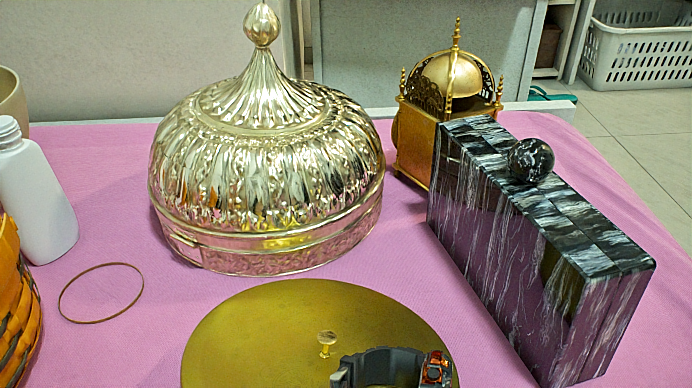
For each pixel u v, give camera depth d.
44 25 0.643
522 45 0.900
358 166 0.447
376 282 0.445
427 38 0.933
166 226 0.462
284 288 0.414
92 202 0.541
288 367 0.336
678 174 1.446
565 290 0.313
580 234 0.323
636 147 1.564
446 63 0.474
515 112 0.681
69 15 0.638
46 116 0.715
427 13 0.907
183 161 0.424
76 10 0.635
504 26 0.888
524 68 0.916
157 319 0.415
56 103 0.705
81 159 0.609
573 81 1.916
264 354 0.344
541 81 1.952
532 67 0.912
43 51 0.662
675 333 0.397
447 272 0.454
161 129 0.465
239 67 0.693
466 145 0.410
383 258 0.469
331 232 0.443
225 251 0.434
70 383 0.369
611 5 1.999
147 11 0.642
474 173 0.395
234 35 0.667
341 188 0.434
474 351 0.387
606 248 0.313
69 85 0.691
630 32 1.710
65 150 0.624
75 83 0.690
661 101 1.810
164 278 0.451
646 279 0.309
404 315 0.404
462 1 0.881
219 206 0.413
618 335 0.340
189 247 0.437
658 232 0.481
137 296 0.431
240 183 0.408
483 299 0.421
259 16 0.420
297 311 0.389
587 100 1.822
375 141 0.484
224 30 0.662
